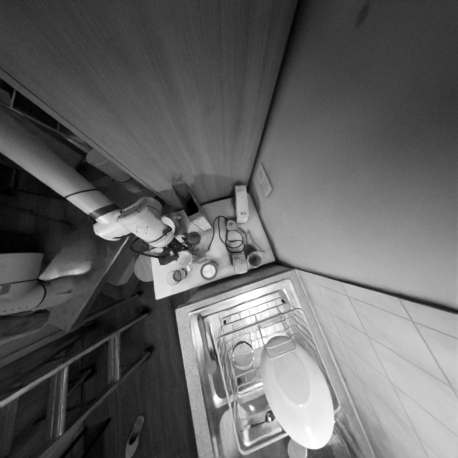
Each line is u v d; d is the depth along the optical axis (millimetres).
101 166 659
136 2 159
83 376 977
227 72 245
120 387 1048
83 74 199
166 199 623
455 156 117
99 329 1155
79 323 724
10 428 604
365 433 355
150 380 1065
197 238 660
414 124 134
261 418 471
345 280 279
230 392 380
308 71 226
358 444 353
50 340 941
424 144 132
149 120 284
